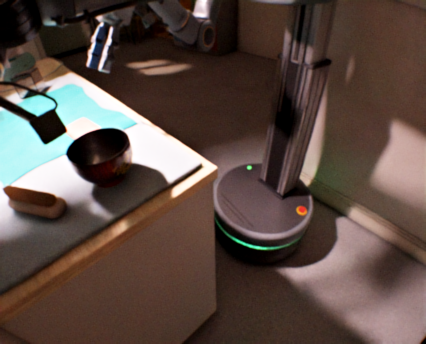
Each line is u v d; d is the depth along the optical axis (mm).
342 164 1288
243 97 2654
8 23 175
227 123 2255
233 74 3191
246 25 3644
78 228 380
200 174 482
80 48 4581
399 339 866
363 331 927
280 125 1013
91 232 375
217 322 1014
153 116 2420
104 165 387
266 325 992
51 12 199
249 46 3799
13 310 298
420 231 1090
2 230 378
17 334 326
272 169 1175
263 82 2948
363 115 1081
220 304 1073
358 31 926
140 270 484
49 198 373
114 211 404
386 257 1178
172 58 3851
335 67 1077
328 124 1244
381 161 1111
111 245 383
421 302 969
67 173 484
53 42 4149
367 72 980
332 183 1395
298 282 1127
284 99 939
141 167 488
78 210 409
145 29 5702
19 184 465
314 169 1450
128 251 428
